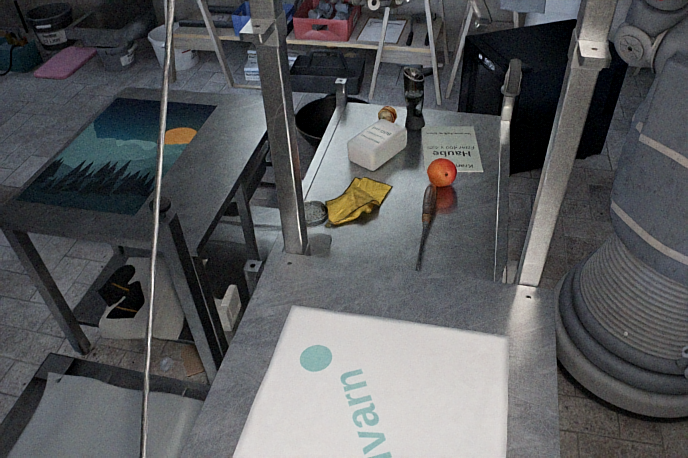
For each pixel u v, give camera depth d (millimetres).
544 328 747
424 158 1492
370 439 640
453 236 1274
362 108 1699
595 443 1604
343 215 1330
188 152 1684
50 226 1458
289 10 3024
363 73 3238
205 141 1724
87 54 3613
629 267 1542
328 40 2992
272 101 693
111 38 3236
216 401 683
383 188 1404
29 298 2095
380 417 660
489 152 1510
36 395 1734
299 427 654
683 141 1290
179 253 1204
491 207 1343
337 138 1583
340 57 3252
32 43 3518
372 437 642
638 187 1440
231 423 661
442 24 3195
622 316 1562
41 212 1503
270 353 733
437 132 1582
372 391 686
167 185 1567
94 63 3571
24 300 2088
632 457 1567
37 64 3590
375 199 1345
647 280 1491
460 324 757
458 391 682
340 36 2962
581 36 558
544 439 632
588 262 1759
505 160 1481
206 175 1593
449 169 1356
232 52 3600
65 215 1489
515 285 805
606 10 535
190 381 1718
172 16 515
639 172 1425
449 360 715
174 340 1763
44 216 1490
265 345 743
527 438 634
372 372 706
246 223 1783
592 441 1609
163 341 1931
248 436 647
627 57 1384
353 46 2966
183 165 1635
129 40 3263
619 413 1645
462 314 770
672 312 1478
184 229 1427
